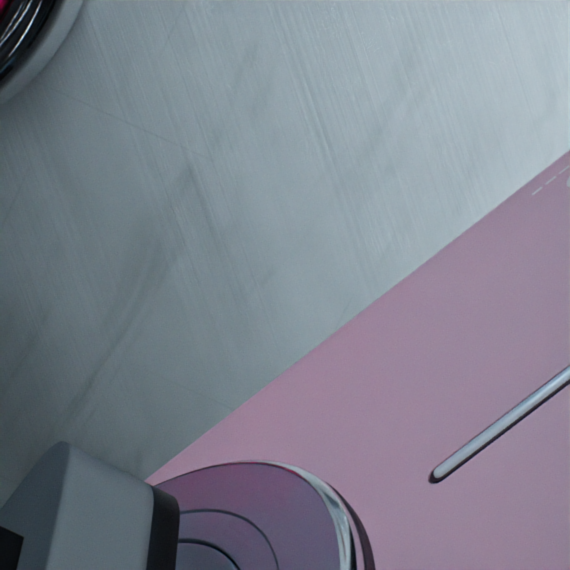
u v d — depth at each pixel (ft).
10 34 0.785
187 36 0.866
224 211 0.880
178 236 0.884
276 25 0.862
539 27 0.853
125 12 0.866
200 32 0.865
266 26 0.862
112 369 0.899
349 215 0.876
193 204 0.881
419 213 0.874
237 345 0.892
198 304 0.890
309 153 0.872
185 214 0.882
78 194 0.884
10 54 0.797
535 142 0.863
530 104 0.860
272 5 0.860
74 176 0.883
